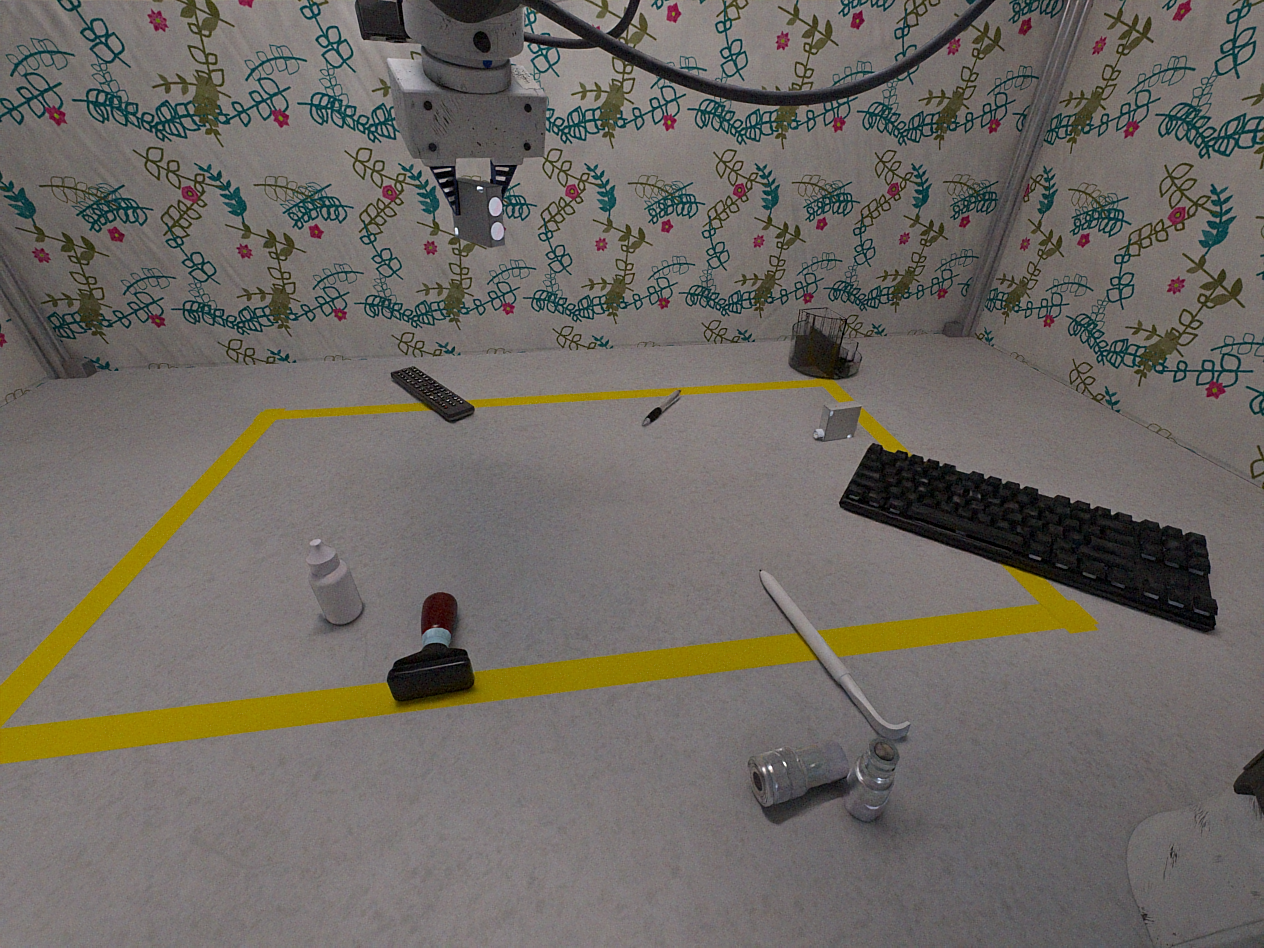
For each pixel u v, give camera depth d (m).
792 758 0.377
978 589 0.557
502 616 0.520
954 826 0.370
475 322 1.043
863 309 1.153
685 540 0.616
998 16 0.901
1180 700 0.453
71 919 0.323
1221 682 0.468
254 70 0.796
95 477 0.707
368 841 0.359
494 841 0.360
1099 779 0.398
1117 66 0.856
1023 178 1.029
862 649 0.492
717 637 0.502
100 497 0.671
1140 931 0.324
